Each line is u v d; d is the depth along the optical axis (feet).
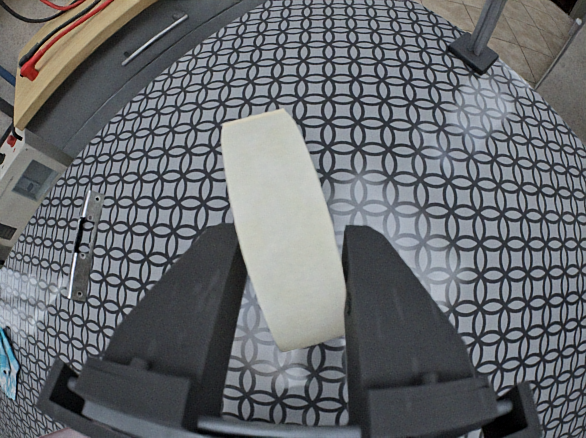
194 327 0.265
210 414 0.233
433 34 1.058
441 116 0.953
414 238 0.867
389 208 0.902
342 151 0.971
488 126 0.918
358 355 0.243
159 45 1.676
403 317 0.268
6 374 0.898
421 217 0.879
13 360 0.932
